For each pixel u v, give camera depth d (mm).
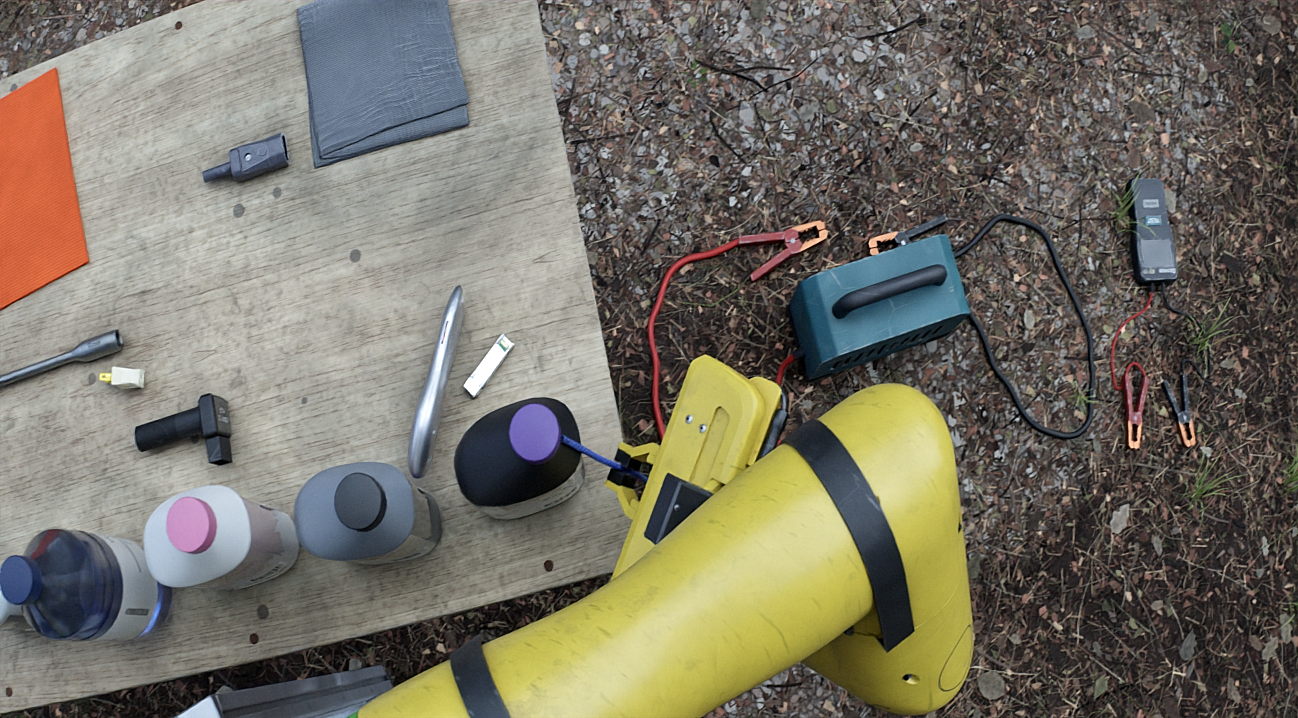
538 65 1132
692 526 668
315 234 1108
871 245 1931
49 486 1072
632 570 671
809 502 647
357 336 1093
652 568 660
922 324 1754
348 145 1115
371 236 1107
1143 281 1916
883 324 1755
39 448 1077
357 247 1105
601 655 635
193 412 1053
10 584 810
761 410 882
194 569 880
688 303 1935
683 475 900
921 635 707
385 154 1119
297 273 1102
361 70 1127
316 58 1128
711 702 653
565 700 625
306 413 1082
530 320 1094
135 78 1135
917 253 1771
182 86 1133
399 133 1116
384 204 1112
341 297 1098
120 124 1127
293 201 1113
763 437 881
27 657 1046
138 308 1098
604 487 1071
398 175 1116
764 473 670
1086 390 1903
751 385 889
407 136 1116
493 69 1132
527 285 1099
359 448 1077
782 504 650
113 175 1119
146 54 1139
